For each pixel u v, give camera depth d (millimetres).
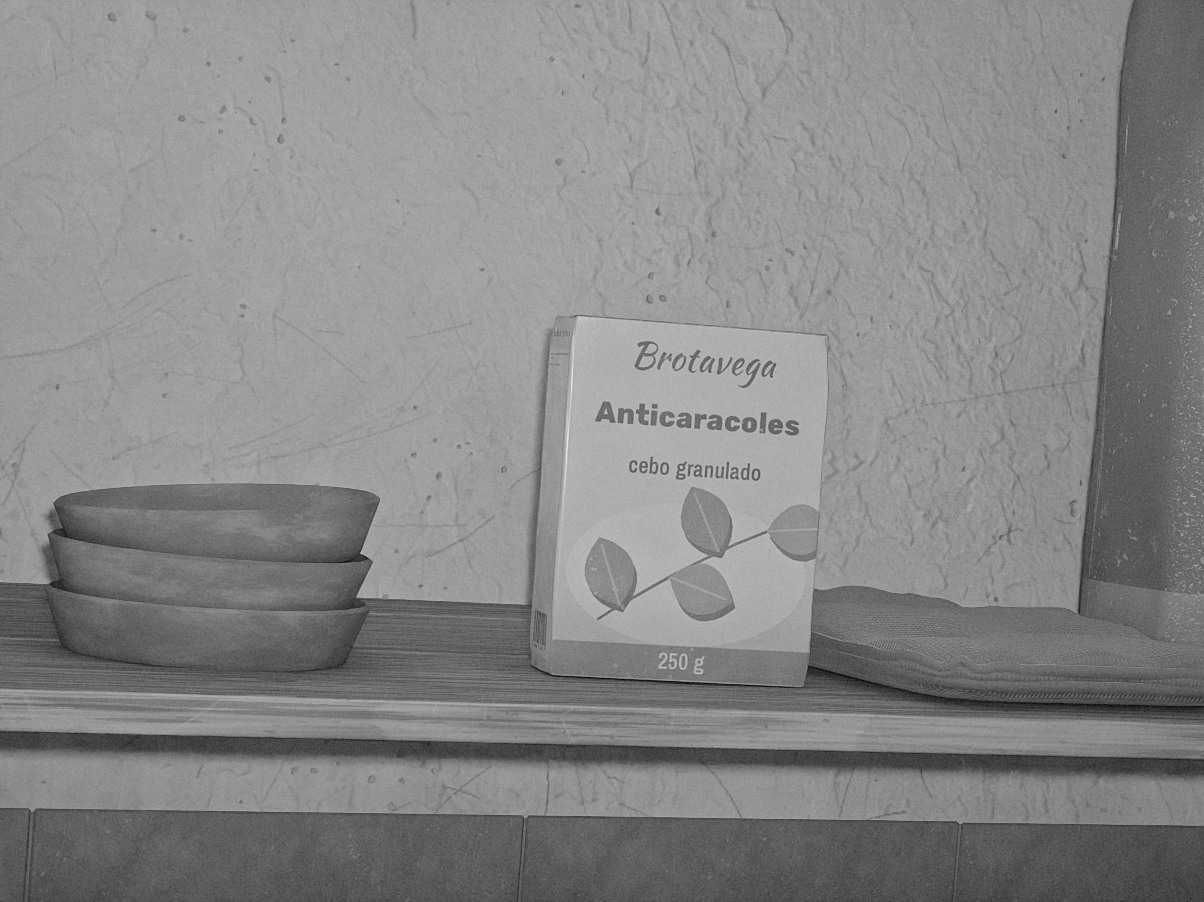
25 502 1635
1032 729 1326
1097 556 1674
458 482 1729
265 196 1676
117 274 1647
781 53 1792
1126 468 1654
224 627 1264
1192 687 1396
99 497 1366
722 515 1367
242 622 1265
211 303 1668
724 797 1805
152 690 1180
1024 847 1883
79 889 1655
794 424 1374
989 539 1864
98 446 1648
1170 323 1624
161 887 1672
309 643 1288
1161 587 1622
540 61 1734
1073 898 1899
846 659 1419
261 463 1684
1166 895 1925
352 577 1308
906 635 1461
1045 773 1889
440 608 1666
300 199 1684
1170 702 1401
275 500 1398
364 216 1699
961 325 1848
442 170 1715
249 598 1270
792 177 1799
